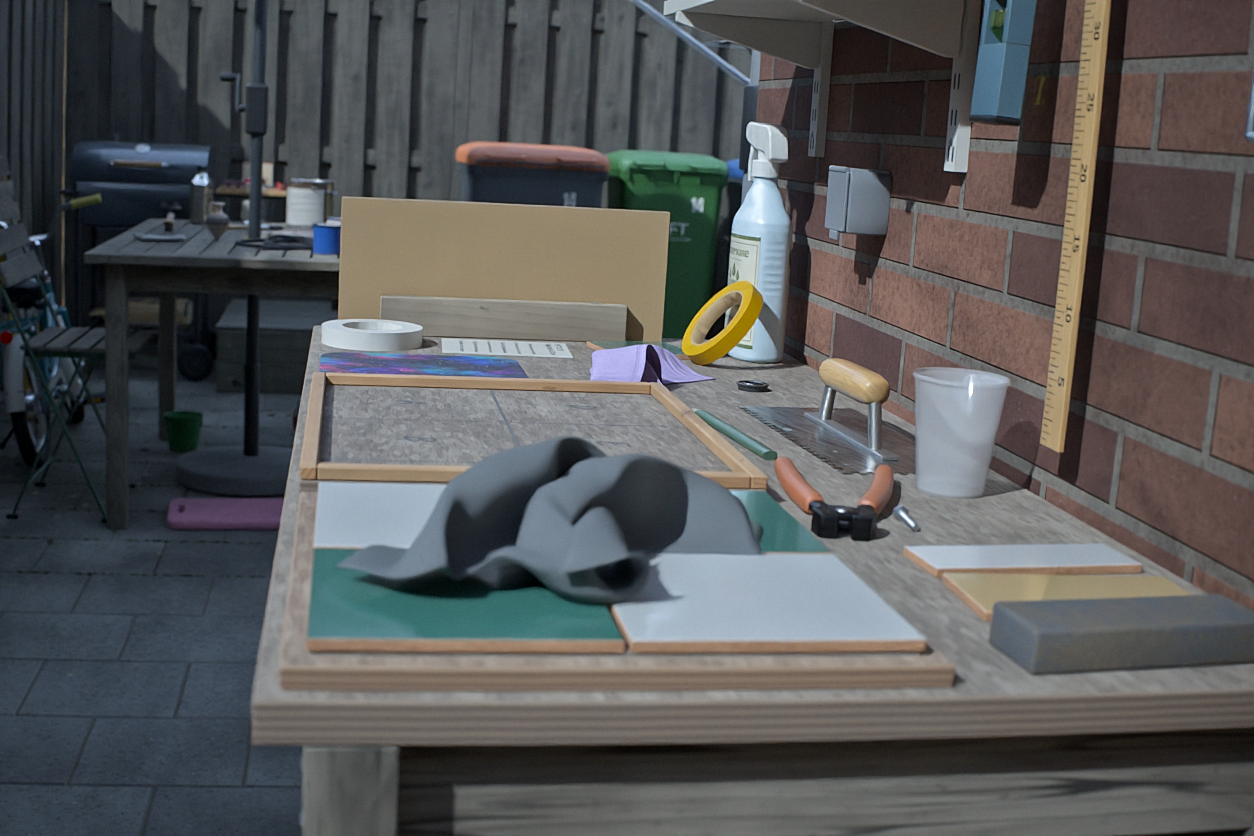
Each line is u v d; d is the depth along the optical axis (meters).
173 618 3.329
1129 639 0.764
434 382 1.396
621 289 1.848
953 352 1.345
